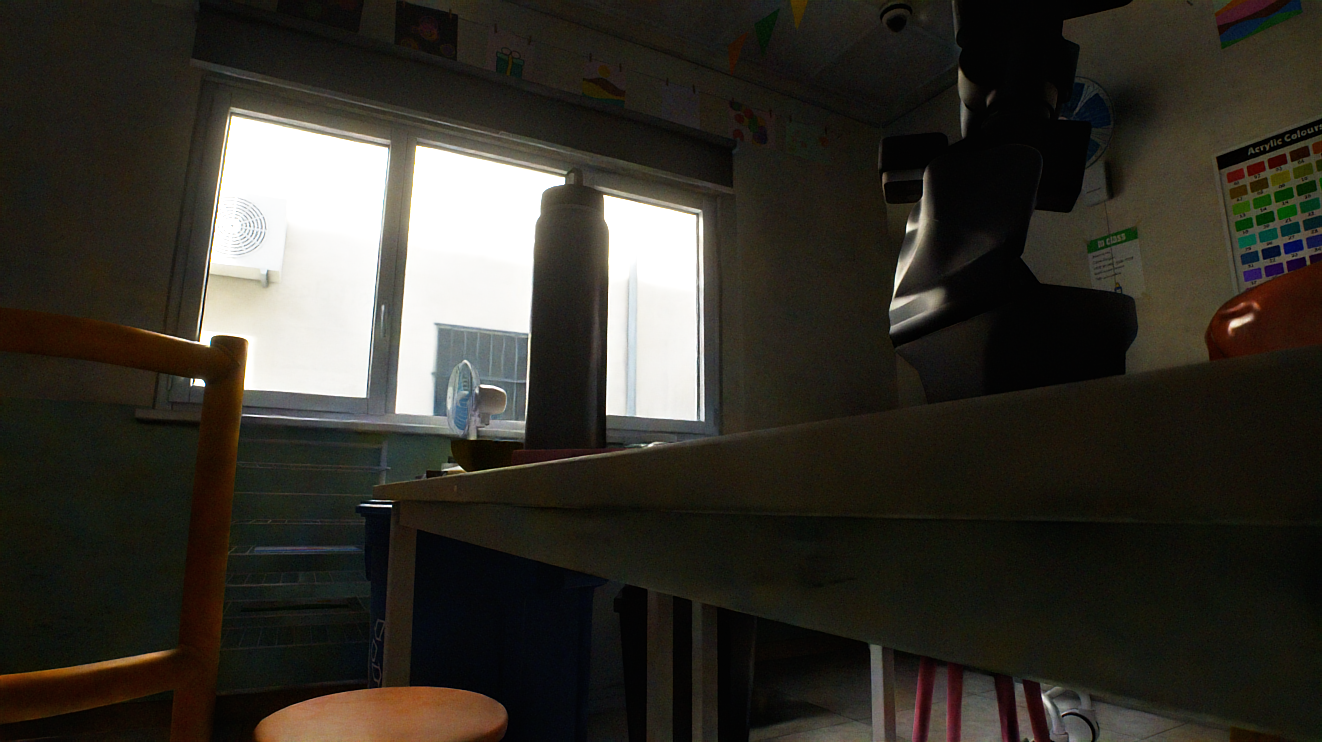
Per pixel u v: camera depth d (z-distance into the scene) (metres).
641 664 1.906
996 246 0.265
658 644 1.326
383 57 2.610
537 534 0.495
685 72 3.389
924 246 0.308
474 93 2.767
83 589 1.989
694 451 0.233
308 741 0.732
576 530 0.429
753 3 3.136
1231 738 0.943
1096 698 2.359
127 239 2.180
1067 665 0.153
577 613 1.517
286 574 2.256
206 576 1.403
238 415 1.500
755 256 3.414
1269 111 2.290
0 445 1.945
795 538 0.243
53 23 2.161
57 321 1.198
